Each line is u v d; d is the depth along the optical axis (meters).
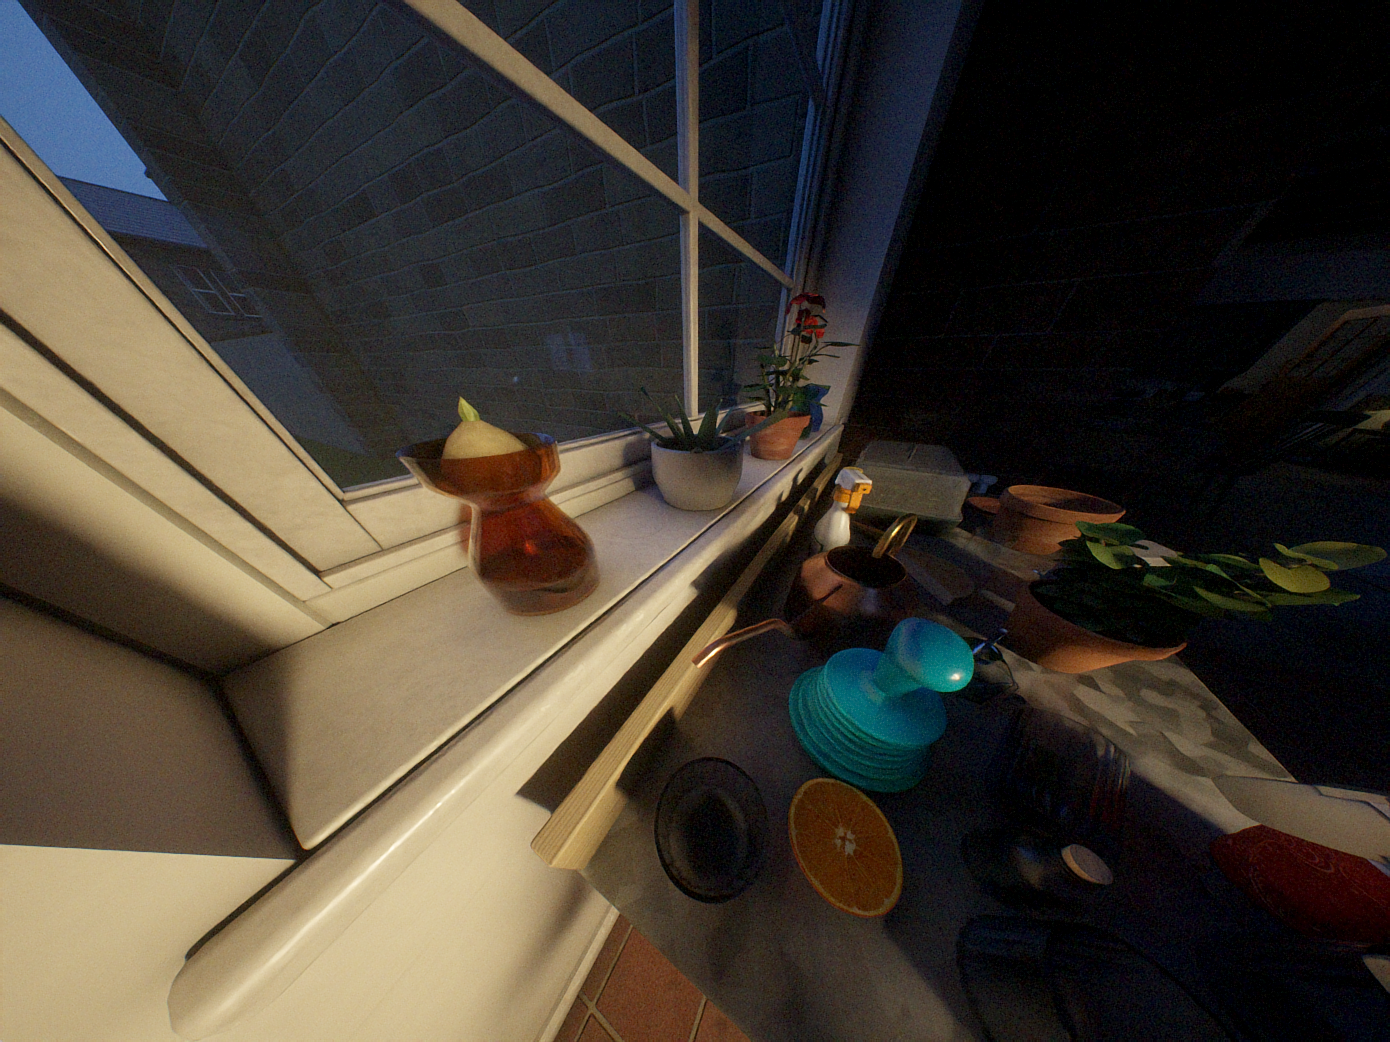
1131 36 0.626
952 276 0.921
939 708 0.229
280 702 0.155
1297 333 4.669
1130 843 0.223
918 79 0.557
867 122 0.609
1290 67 0.579
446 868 0.172
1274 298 3.133
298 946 0.092
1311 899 0.176
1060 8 0.642
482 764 0.133
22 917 0.066
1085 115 0.694
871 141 0.620
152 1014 0.089
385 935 0.151
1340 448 3.446
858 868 0.195
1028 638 0.353
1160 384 3.747
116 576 0.135
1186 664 1.091
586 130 0.253
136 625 0.143
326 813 0.116
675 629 0.358
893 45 0.549
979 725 0.297
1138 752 0.276
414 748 0.136
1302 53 0.569
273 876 0.103
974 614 0.433
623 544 0.296
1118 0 0.613
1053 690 0.330
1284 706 0.955
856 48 0.543
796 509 0.584
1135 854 0.218
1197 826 0.232
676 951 0.181
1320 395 3.439
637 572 0.256
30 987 0.070
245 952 0.089
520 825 0.221
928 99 0.563
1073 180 0.745
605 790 0.194
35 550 0.119
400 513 0.225
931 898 0.199
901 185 0.634
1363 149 1.716
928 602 0.455
